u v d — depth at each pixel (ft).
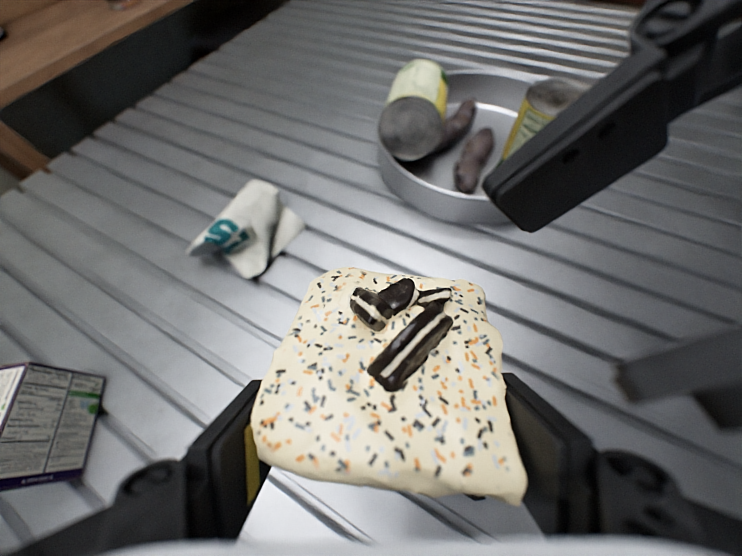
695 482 0.691
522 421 0.262
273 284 1.040
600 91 0.193
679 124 1.339
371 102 1.568
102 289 1.088
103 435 0.828
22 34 1.787
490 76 1.355
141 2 1.917
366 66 1.751
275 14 2.231
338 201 1.218
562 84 0.985
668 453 0.723
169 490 0.184
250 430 0.272
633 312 0.907
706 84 0.212
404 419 0.272
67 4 2.007
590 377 0.823
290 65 1.817
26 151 1.614
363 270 0.397
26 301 1.071
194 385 0.882
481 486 0.240
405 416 0.274
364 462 0.247
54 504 0.752
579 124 0.203
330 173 1.305
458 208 1.041
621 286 0.952
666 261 0.992
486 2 2.100
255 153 1.409
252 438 0.276
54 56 1.587
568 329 0.894
